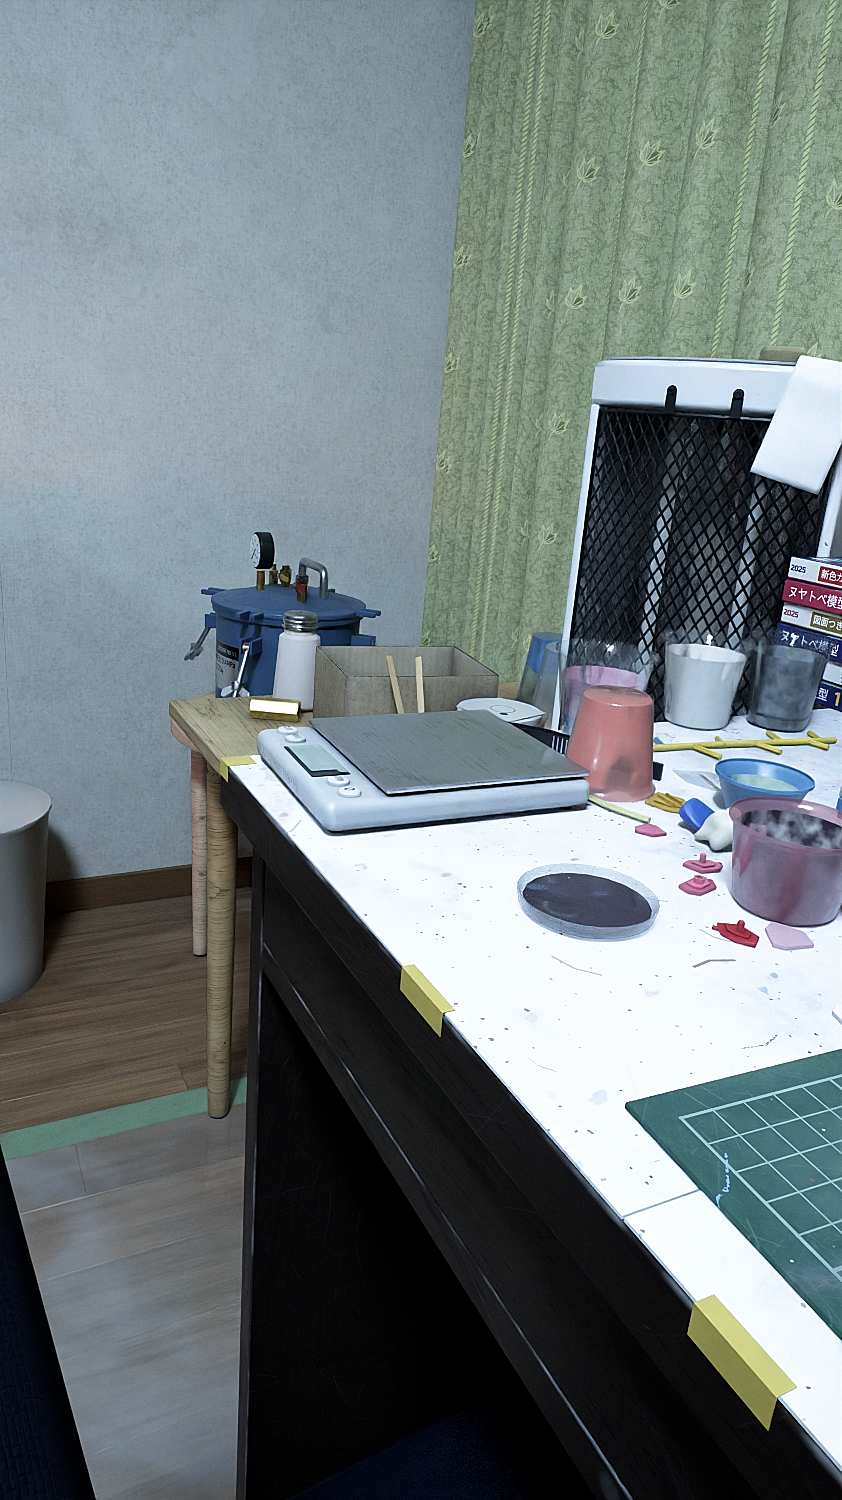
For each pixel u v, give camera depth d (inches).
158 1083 52.11
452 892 14.32
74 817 66.84
